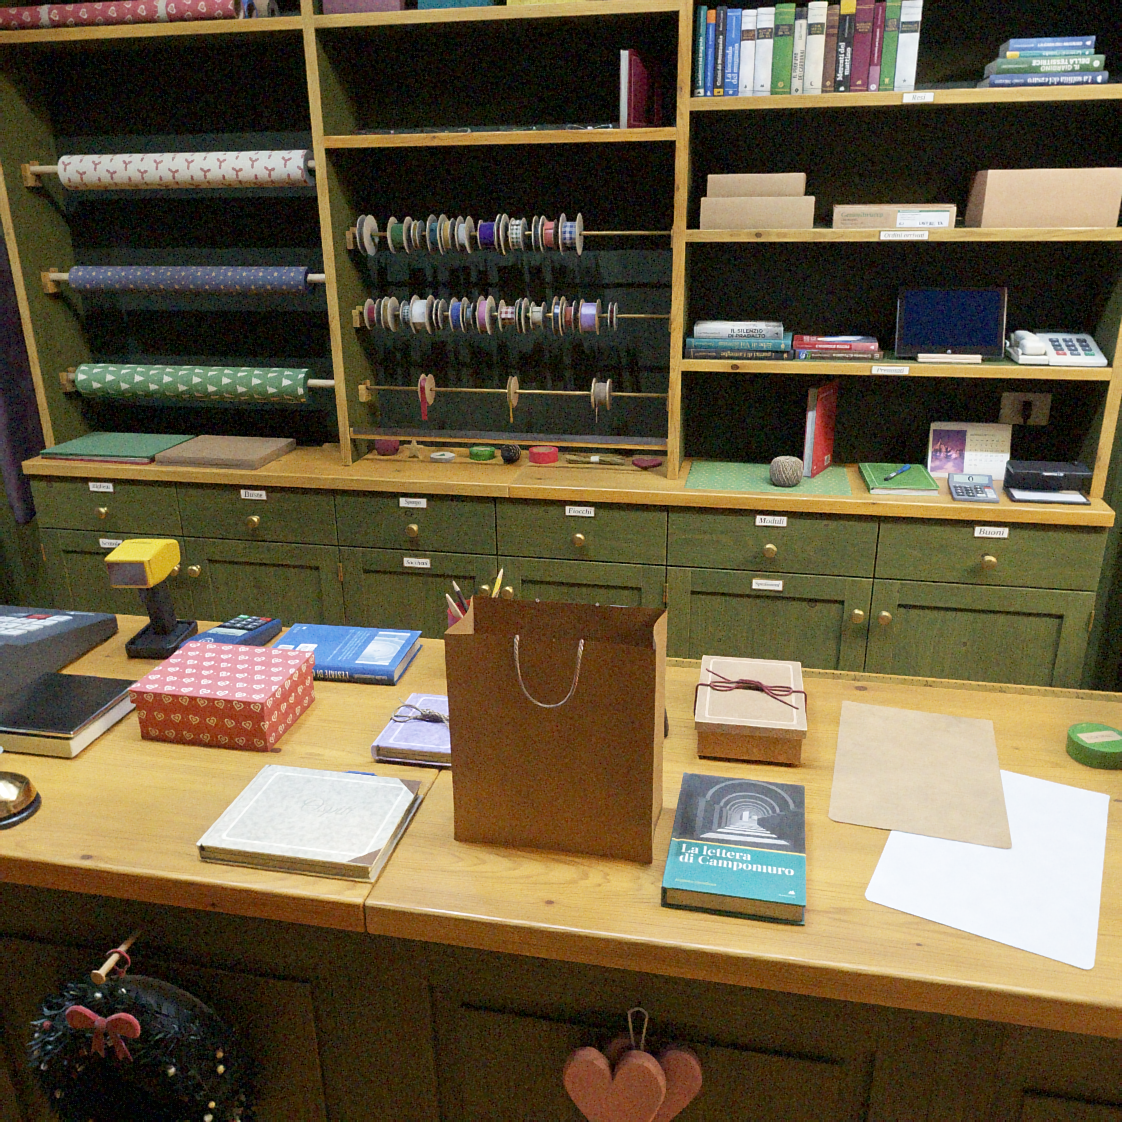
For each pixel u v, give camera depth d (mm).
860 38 2147
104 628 1596
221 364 2929
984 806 1145
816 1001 959
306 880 1041
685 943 947
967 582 2365
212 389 2771
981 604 2376
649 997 999
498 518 2555
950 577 2369
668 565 2516
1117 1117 940
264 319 2854
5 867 1095
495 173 2586
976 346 2338
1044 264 2398
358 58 2558
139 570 1464
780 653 2532
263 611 2808
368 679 1448
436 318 2606
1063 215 2169
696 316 2605
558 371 2730
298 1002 1109
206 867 1063
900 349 2371
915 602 2407
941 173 2376
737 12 2177
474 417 2825
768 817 1092
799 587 2454
